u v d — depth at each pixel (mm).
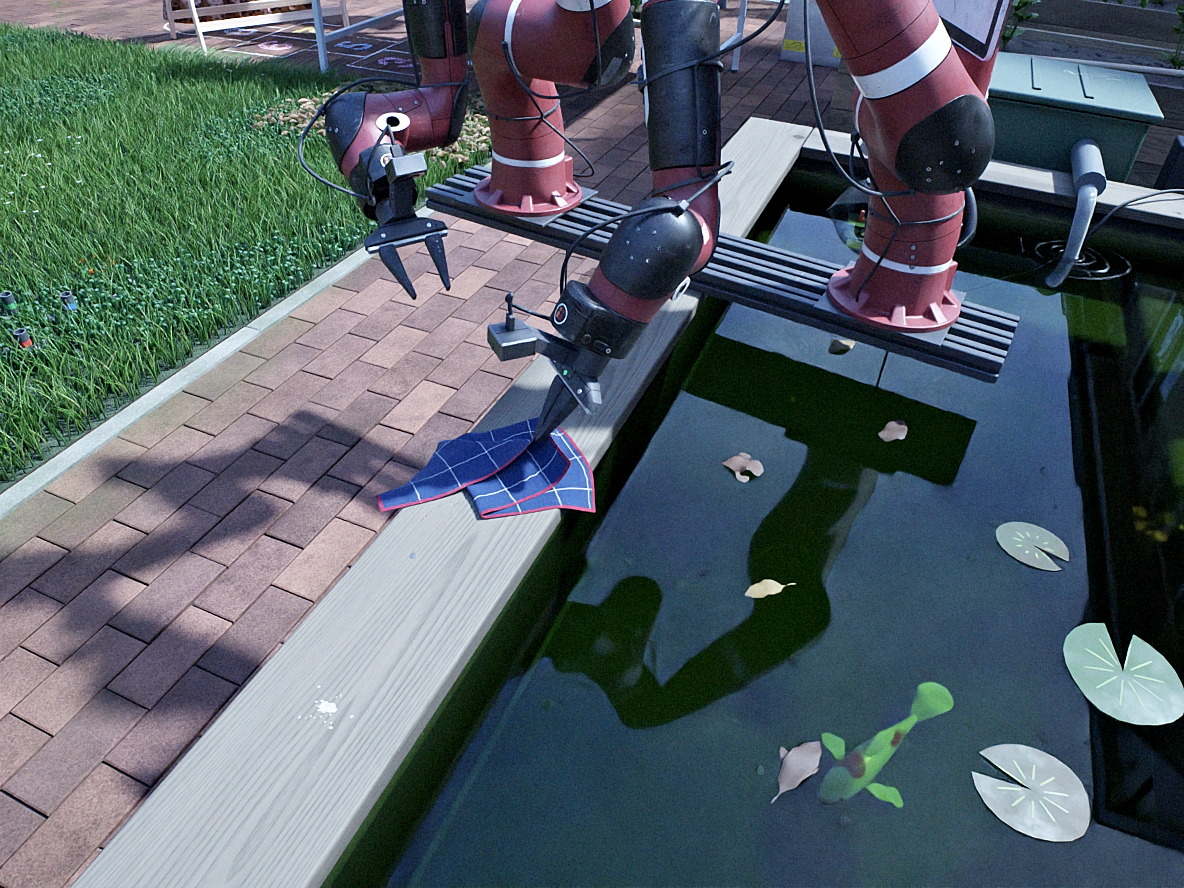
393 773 747
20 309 2309
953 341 1264
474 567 917
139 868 649
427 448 1955
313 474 1867
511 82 1408
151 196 2854
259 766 723
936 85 902
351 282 2573
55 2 5593
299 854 665
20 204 2904
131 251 2685
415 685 795
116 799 1259
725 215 1696
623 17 1213
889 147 987
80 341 2140
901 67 890
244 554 1671
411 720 766
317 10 4025
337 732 753
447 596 884
